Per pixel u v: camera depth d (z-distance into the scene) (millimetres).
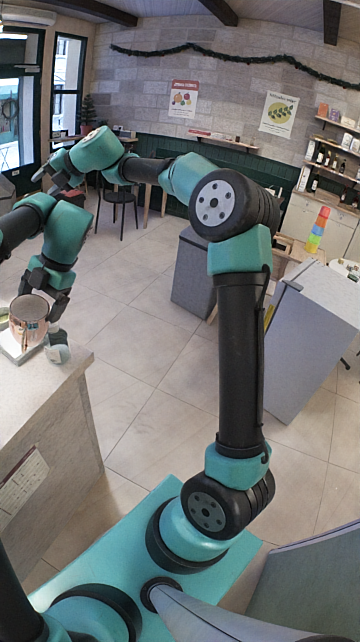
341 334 1192
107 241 3202
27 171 3574
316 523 1201
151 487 1320
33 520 778
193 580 440
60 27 2449
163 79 3218
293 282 1311
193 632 108
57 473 847
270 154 3322
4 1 1450
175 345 2108
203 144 3622
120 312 2303
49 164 568
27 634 159
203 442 1555
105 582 415
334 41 1894
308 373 1411
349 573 499
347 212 2911
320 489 1359
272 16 1986
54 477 835
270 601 748
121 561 457
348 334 1166
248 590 933
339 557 595
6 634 145
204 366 1991
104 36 2993
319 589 561
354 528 626
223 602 887
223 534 371
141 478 1350
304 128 2912
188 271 2195
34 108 3055
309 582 635
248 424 388
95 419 1574
